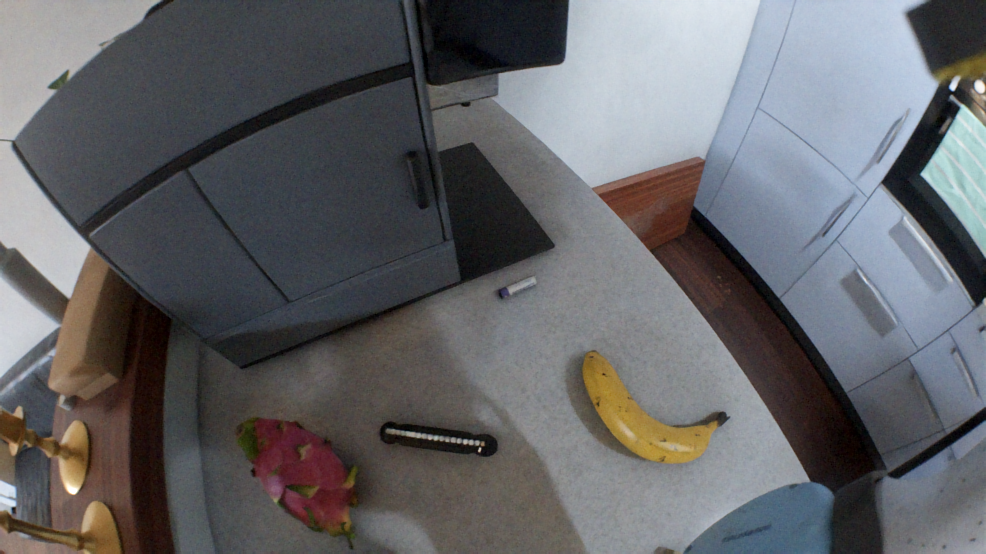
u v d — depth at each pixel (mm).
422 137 219
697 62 900
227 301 237
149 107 108
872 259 707
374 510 239
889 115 479
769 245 1200
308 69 148
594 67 798
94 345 160
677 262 1509
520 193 472
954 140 255
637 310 352
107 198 120
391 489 251
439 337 344
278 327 291
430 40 168
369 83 172
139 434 169
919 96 340
